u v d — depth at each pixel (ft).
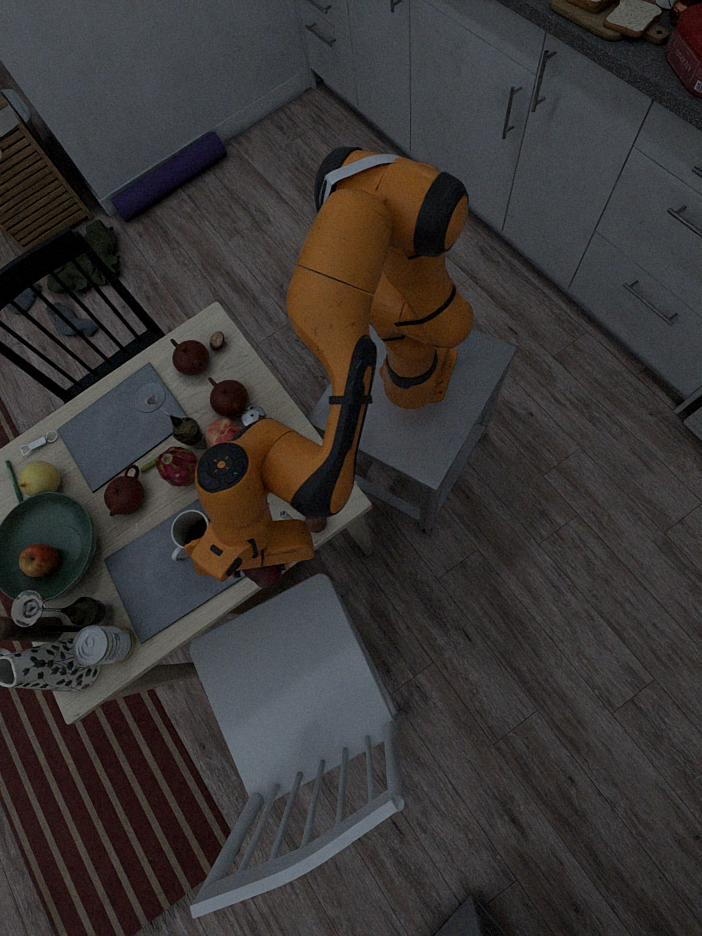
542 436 6.026
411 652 5.490
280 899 4.943
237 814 5.237
